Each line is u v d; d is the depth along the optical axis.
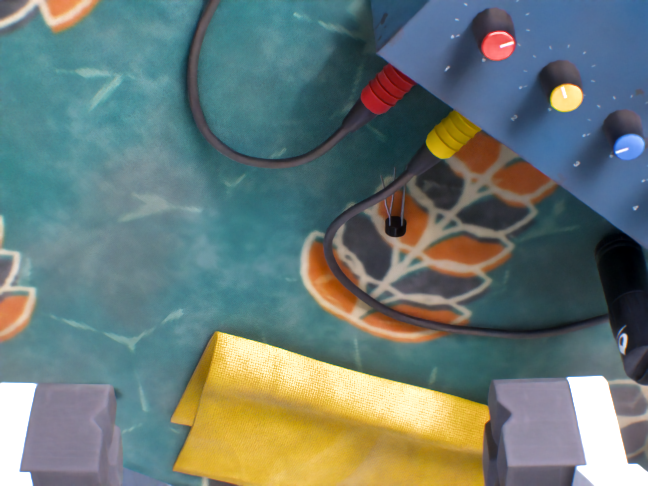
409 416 0.652
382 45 0.483
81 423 0.164
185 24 0.532
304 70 0.547
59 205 0.588
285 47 0.539
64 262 0.609
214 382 0.636
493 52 0.465
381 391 0.649
